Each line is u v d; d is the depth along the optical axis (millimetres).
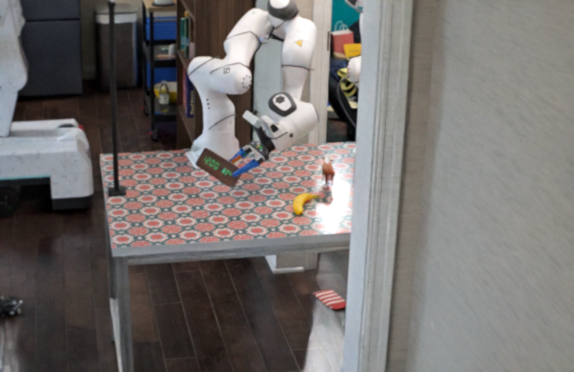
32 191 5044
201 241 2887
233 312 4115
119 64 7185
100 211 5083
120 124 6473
